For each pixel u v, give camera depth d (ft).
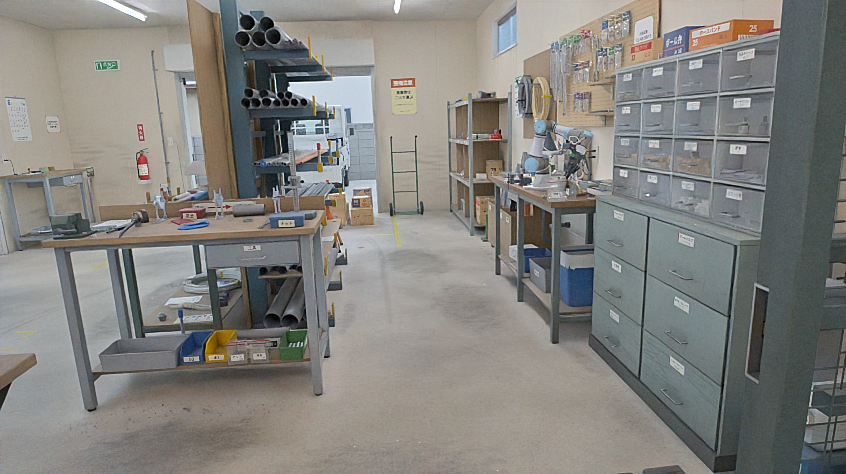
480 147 21.704
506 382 8.814
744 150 5.958
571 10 13.267
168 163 25.354
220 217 9.120
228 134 10.573
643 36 9.656
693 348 6.696
